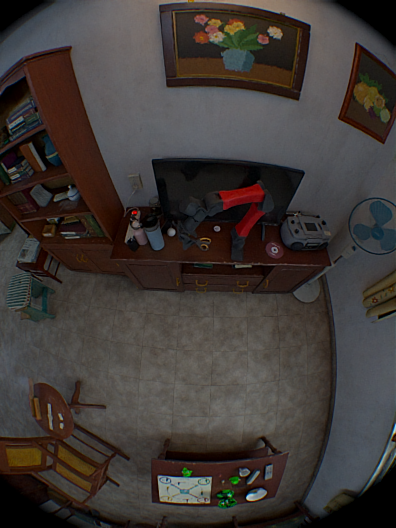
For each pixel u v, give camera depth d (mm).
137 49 397
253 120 714
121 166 1013
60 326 1514
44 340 1425
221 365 1351
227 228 1148
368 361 776
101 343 1452
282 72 441
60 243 1228
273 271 1135
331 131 640
